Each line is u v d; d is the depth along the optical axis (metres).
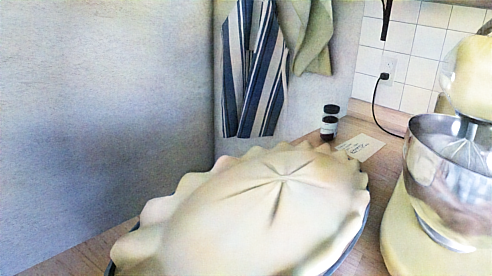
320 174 0.264
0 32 0.465
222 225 0.174
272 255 0.164
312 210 0.209
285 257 0.167
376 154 0.473
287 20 0.751
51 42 0.528
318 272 0.166
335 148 0.460
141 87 0.708
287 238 0.178
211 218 0.178
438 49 0.595
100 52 0.606
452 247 0.229
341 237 0.198
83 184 0.635
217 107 0.951
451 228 0.190
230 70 0.711
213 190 0.210
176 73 0.793
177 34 0.768
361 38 0.664
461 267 0.212
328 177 0.264
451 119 0.357
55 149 0.572
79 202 0.636
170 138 0.824
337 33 0.696
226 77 0.713
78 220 0.643
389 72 0.647
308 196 0.222
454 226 0.187
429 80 0.617
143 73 0.705
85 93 0.598
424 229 0.248
